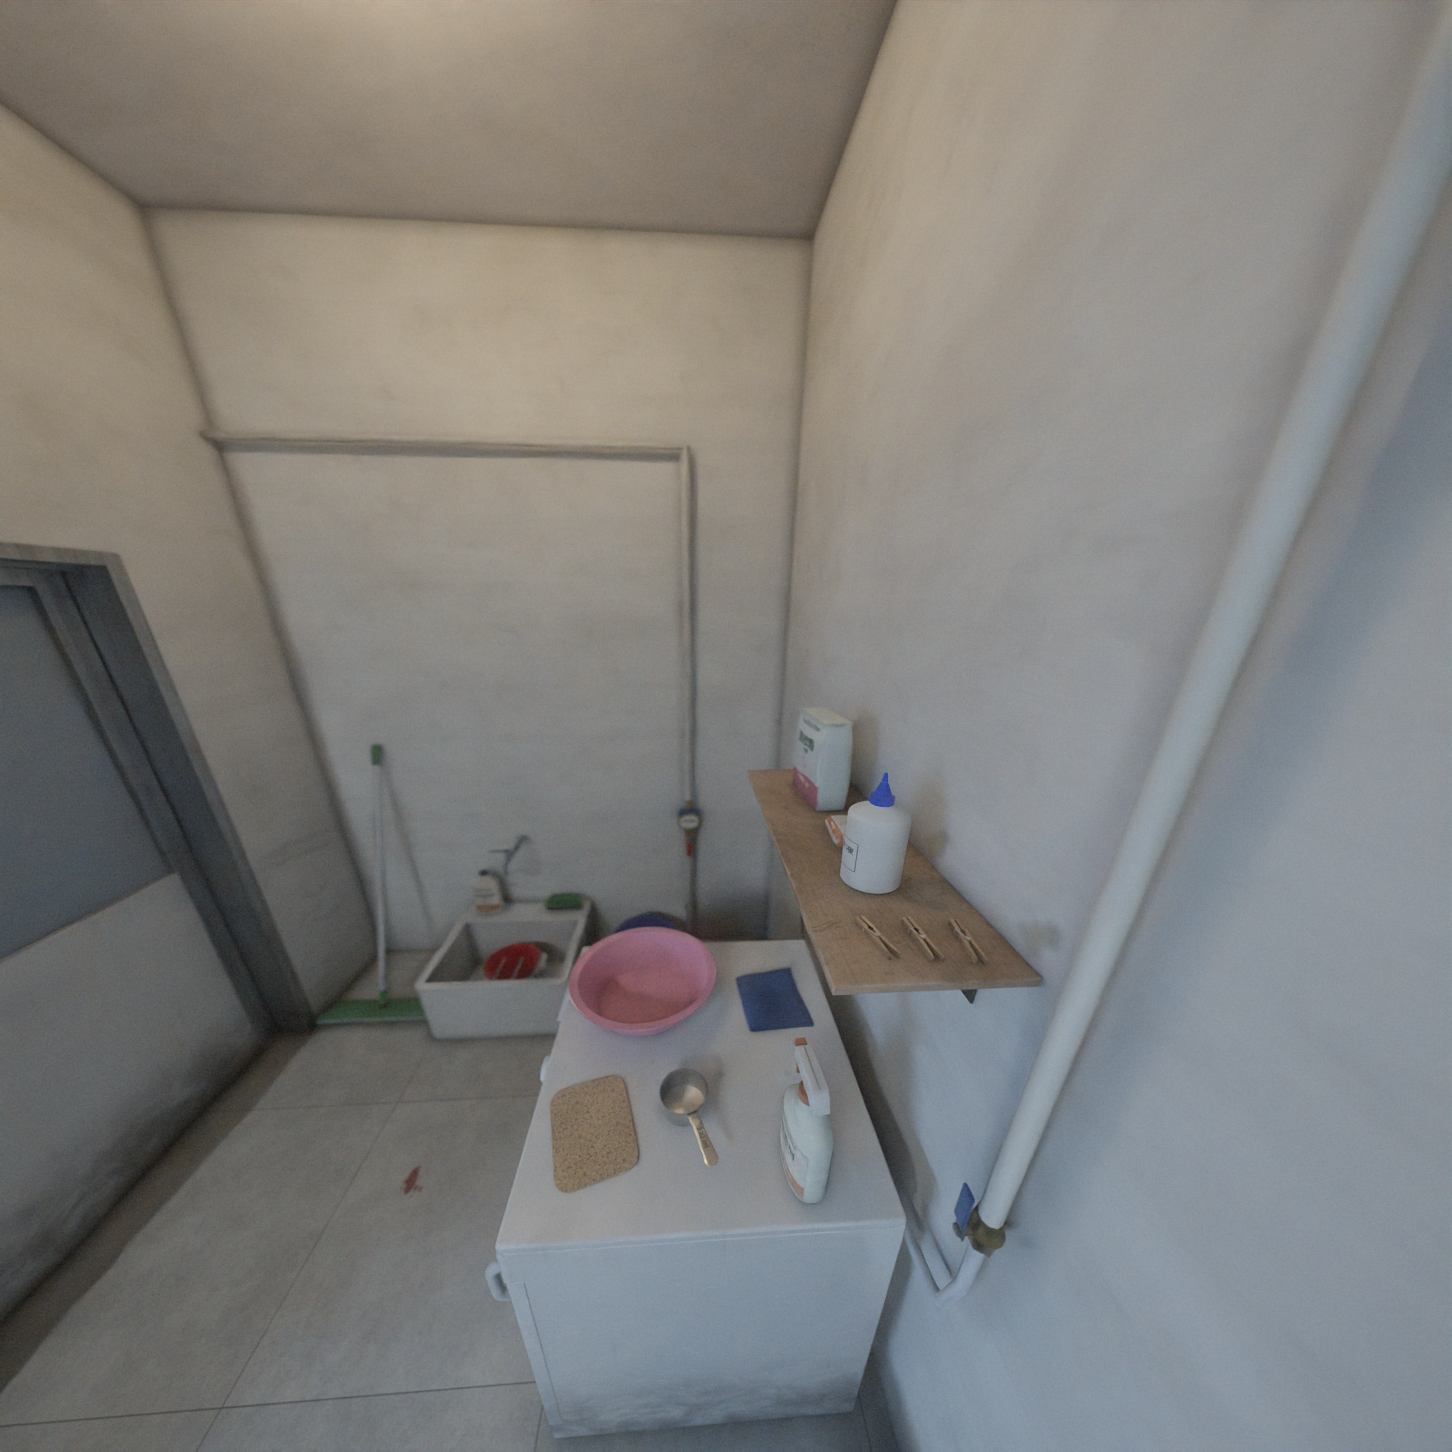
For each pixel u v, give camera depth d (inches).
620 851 80.25
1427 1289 9.68
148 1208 48.49
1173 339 14.36
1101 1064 17.24
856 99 37.92
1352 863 10.67
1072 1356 18.76
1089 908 17.66
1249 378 12.46
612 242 51.49
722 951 47.02
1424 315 9.53
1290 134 11.56
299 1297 42.30
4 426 38.50
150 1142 51.68
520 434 57.51
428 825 76.44
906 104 30.70
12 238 39.12
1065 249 18.31
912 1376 32.49
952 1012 26.91
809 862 28.95
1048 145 19.06
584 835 78.71
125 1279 43.37
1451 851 9.29
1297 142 11.43
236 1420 35.89
